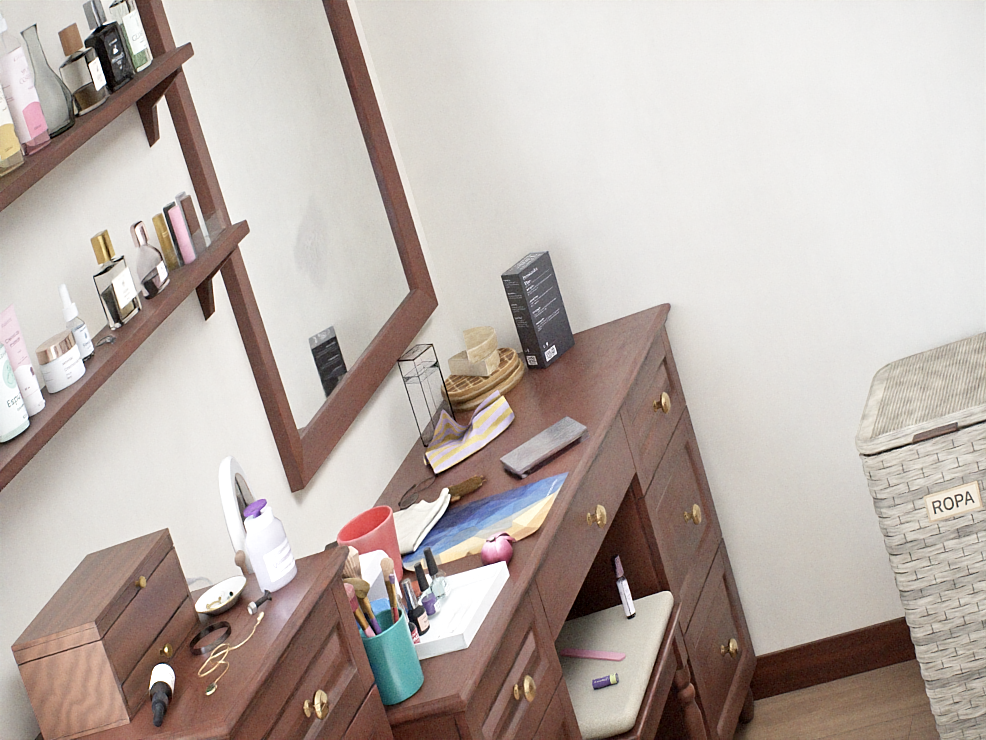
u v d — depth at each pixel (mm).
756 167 4100
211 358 3540
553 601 3463
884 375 3979
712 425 4307
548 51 4176
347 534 3586
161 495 3327
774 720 4353
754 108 4064
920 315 4076
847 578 4308
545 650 3400
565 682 3449
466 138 4298
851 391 4177
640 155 4177
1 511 2942
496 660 3224
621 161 4196
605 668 3741
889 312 4096
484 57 4228
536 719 3320
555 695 3404
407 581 3293
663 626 3819
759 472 4303
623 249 4254
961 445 3690
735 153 4106
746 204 4131
